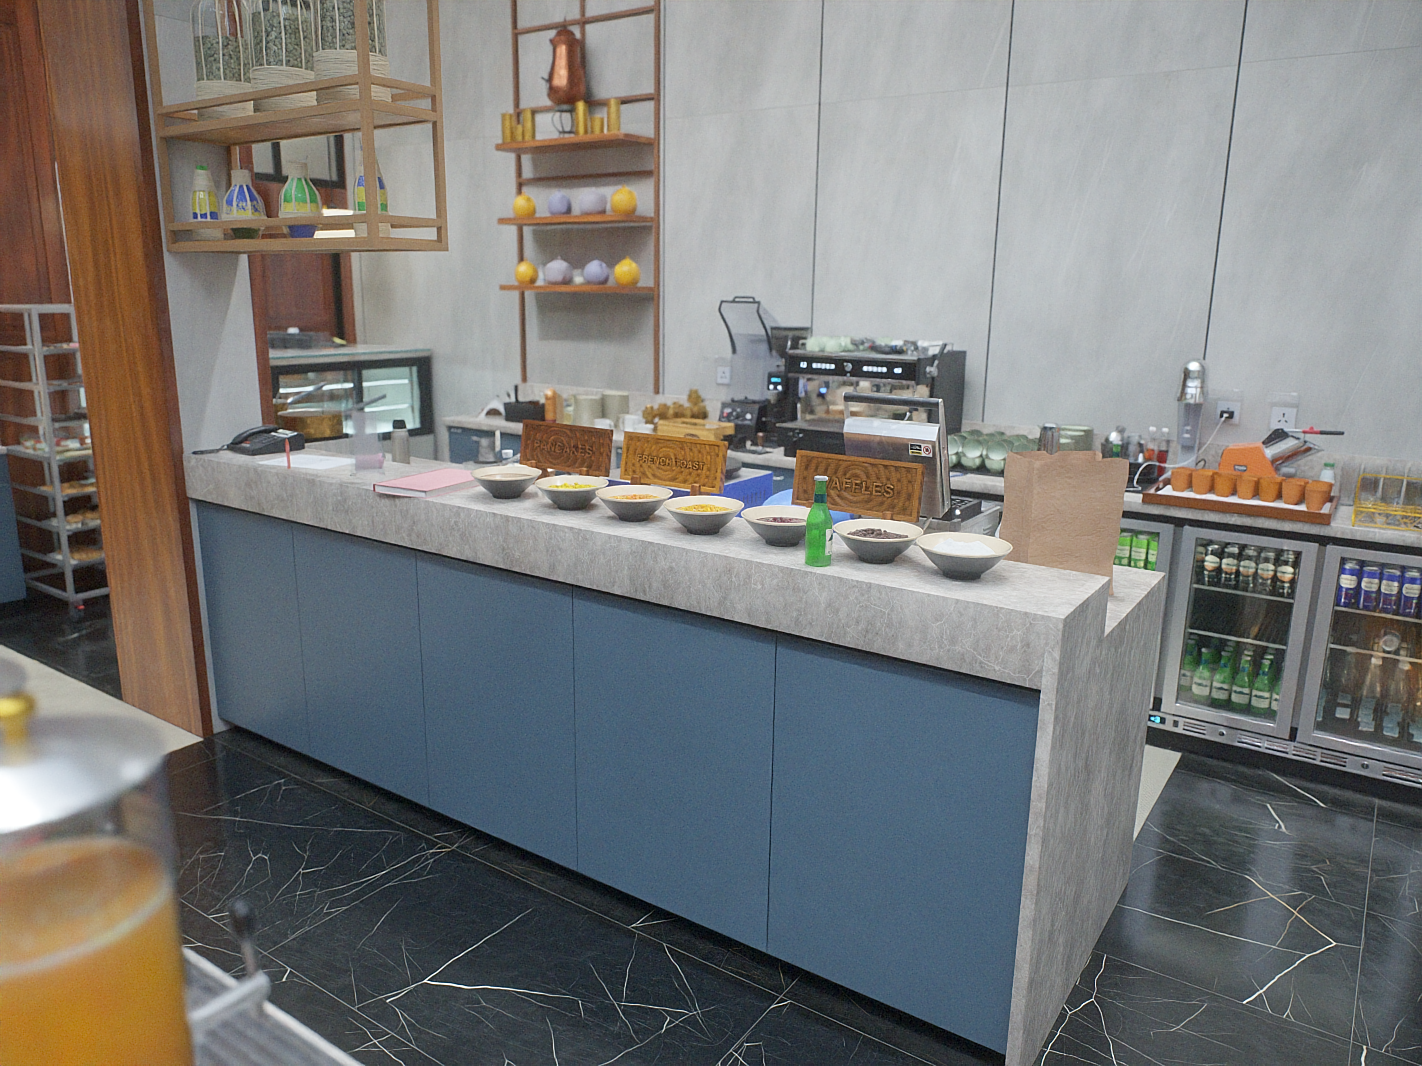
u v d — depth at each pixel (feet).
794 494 9.105
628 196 17.919
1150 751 13.003
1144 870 10.343
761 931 8.601
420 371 22.273
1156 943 9.177
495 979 8.582
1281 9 12.627
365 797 11.596
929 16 15.081
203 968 4.038
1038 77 14.380
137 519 12.964
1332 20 12.356
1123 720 8.724
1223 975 8.752
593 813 9.498
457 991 8.428
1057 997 8.102
